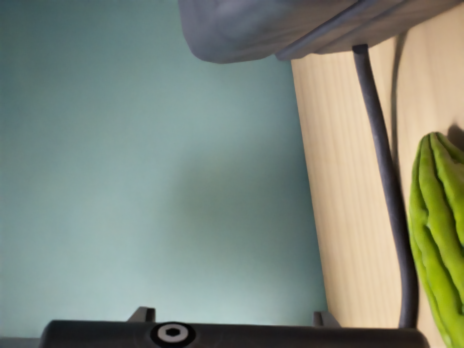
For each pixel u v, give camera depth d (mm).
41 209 507
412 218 358
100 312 512
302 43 389
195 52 395
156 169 522
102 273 513
